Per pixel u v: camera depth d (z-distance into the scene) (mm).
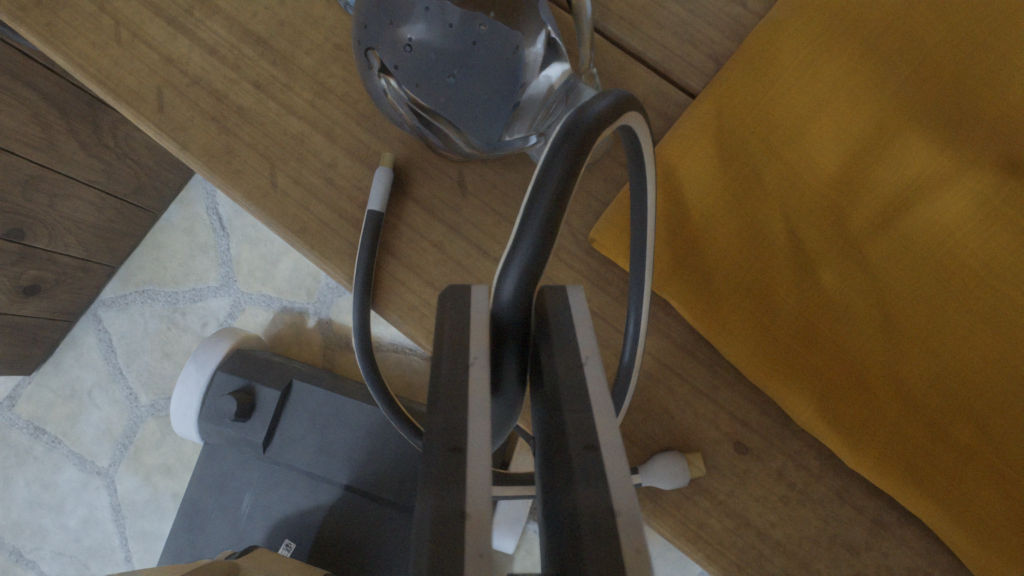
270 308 1119
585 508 68
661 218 220
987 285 223
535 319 101
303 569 777
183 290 1129
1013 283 222
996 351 221
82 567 1067
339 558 892
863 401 219
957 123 227
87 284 1087
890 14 235
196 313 1122
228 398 849
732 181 227
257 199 247
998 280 223
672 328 235
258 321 1116
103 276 1109
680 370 233
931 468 211
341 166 248
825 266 227
